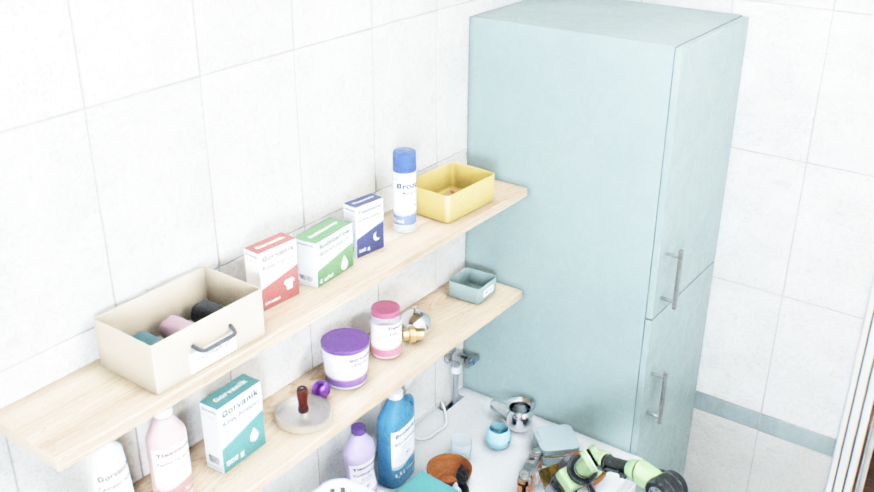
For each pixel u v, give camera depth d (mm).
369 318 2420
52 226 1590
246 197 1948
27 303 1589
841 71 2356
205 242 1887
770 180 2564
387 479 2460
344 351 2139
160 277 1814
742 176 2608
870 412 2608
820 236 2533
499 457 2595
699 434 2987
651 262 2366
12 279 1554
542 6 2550
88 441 1515
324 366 2192
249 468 1934
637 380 2512
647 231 2338
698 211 2504
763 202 2597
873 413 2612
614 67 2239
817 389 2691
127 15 1604
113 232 1697
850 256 2503
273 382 2172
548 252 2542
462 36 2436
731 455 2942
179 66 1722
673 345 2625
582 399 2647
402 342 2383
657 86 2190
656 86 2191
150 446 1753
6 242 1528
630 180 2317
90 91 1583
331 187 2162
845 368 2619
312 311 1900
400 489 2260
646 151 2264
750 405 2840
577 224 2455
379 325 2335
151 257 1783
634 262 2391
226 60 1809
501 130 2497
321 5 1983
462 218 2321
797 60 2412
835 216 2491
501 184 2525
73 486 1770
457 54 2438
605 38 2227
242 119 1883
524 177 2505
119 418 1571
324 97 2065
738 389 2846
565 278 2538
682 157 2299
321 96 2056
